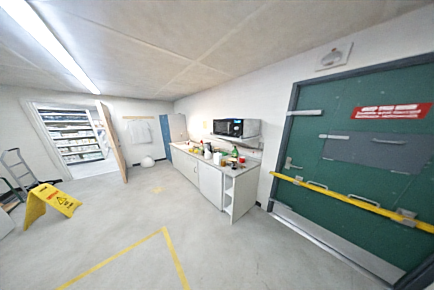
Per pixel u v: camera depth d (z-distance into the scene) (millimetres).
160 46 795
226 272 894
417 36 548
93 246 1083
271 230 1232
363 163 780
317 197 1040
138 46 794
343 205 915
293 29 650
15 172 1868
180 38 718
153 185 2094
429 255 670
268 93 1139
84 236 1176
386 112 673
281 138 1137
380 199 764
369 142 741
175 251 1039
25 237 1169
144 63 1031
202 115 2157
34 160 1956
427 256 676
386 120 679
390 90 648
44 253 1027
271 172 1256
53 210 1519
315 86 884
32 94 1784
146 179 2308
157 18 576
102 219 1378
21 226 1291
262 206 1527
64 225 1301
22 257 998
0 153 1742
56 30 650
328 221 1017
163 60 981
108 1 493
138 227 1273
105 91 2016
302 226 1203
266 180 1387
